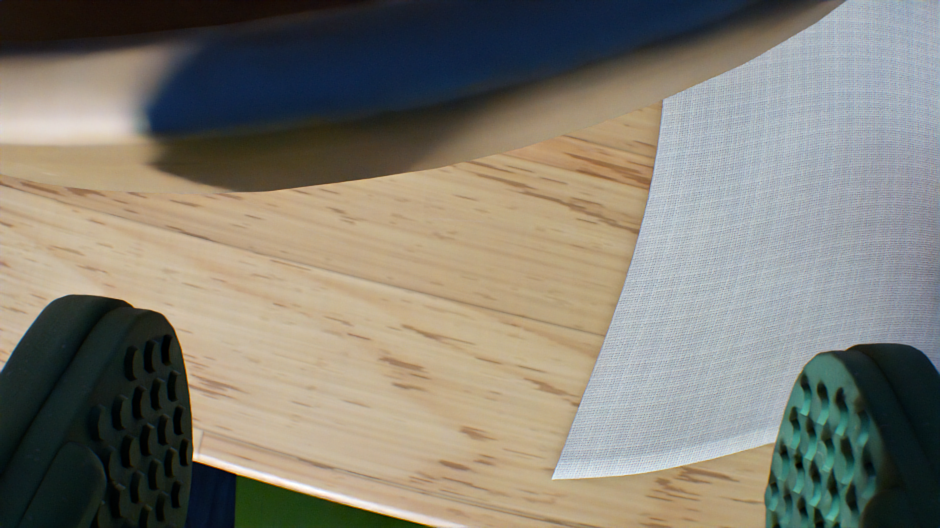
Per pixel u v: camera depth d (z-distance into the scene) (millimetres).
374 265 201
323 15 76
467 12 75
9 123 75
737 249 200
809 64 207
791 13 88
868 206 202
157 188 100
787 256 200
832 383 75
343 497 194
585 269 201
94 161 83
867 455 65
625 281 199
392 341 199
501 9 75
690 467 194
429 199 203
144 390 73
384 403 197
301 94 74
